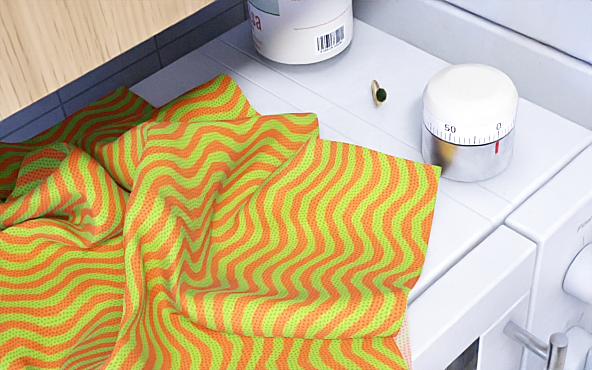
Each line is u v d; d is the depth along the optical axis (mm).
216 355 529
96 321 553
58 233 570
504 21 714
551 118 659
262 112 693
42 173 575
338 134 667
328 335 520
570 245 619
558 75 703
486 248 577
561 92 710
